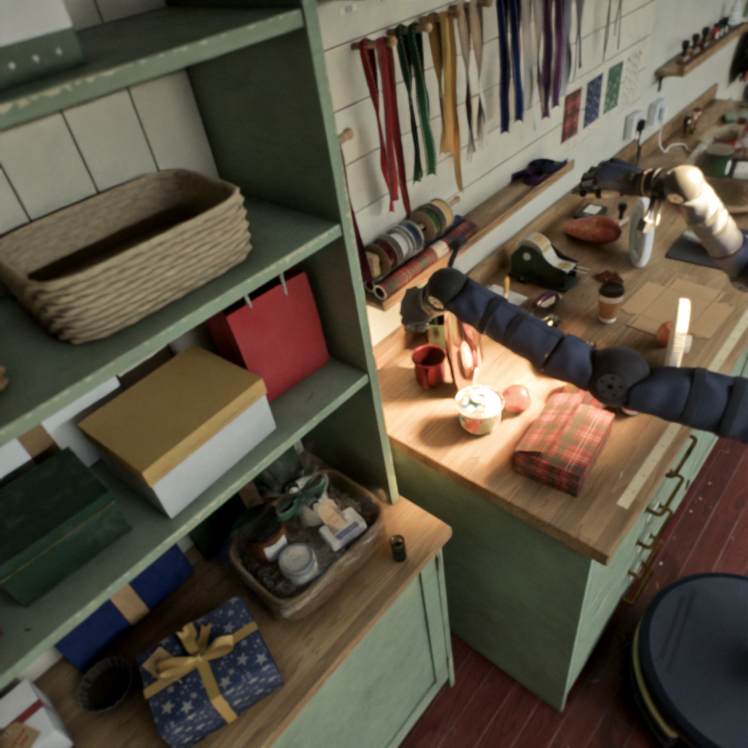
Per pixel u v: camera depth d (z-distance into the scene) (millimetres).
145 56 590
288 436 977
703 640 1579
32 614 784
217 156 1000
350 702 1284
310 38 719
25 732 987
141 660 1028
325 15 1064
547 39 1554
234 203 777
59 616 777
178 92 922
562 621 1408
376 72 1144
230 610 1079
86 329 701
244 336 949
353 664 1223
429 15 1215
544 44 1562
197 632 1055
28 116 531
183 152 964
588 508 1195
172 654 1030
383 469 1256
